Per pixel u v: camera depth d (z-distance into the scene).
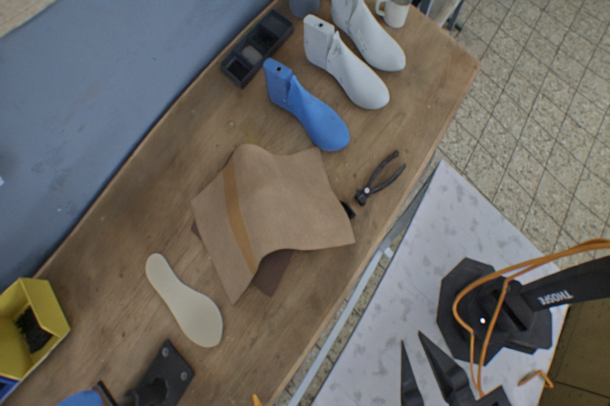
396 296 0.662
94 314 0.640
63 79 0.536
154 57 0.701
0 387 0.585
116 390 0.594
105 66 0.598
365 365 0.621
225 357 0.623
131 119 0.741
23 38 0.459
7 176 0.542
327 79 0.822
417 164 0.752
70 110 0.579
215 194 0.688
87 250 0.684
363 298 1.535
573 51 2.045
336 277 0.673
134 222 0.706
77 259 0.677
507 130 1.827
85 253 0.681
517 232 0.703
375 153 0.759
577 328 1.339
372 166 0.749
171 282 0.659
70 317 0.636
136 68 0.672
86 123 0.627
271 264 0.678
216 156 0.756
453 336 0.627
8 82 0.472
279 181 0.634
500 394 0.269
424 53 0.857
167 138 0.772
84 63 0.555
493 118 1.851
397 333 0.640
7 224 0.588
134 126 0.763
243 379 0.611
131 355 0.617
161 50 0.709
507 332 0.558
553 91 1.932
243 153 0.659
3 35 0.405
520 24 2.116
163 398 0.572
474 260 0.675
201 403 0.594
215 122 0.784
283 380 0.612
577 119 1.866
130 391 0.485
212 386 0.605
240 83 0.789
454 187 0.736
